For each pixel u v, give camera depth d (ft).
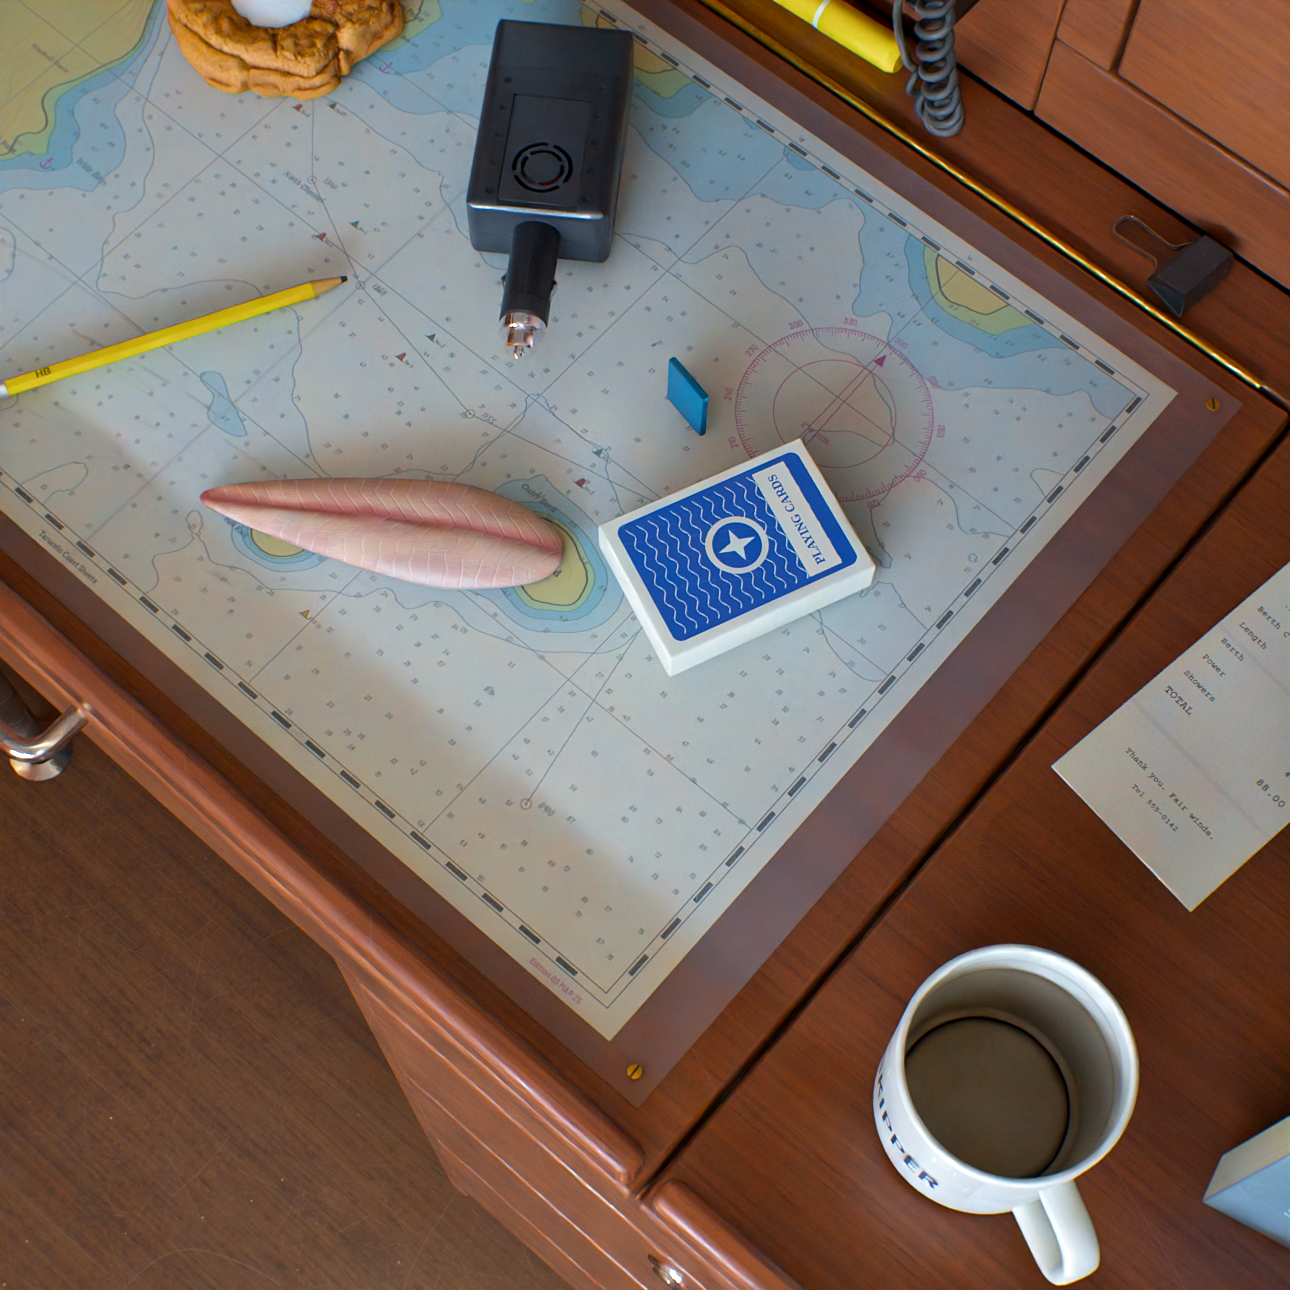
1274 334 2.969
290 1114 5.183
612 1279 3.768
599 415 2.900
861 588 2.784
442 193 3.039
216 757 2.701
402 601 2.788
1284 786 2.701
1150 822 2.680
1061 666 2.766
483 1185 4.275
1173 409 2.919
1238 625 2.788
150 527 2.825
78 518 2.829
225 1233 5.069
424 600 2.789
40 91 3.103
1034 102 3.088
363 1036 5.261
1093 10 2.841
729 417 2.902
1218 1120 2.537
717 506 2.764
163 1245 5.055
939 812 2.686
